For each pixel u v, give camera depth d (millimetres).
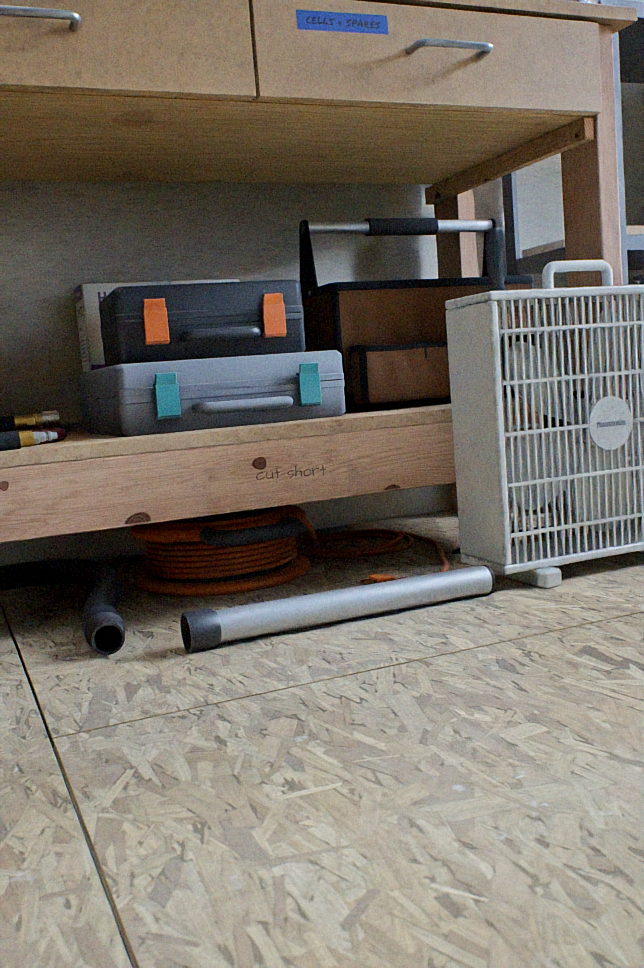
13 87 1052
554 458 1251
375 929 486
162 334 1244
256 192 1717
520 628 1016
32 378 1586
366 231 1524
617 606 1074
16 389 1578
